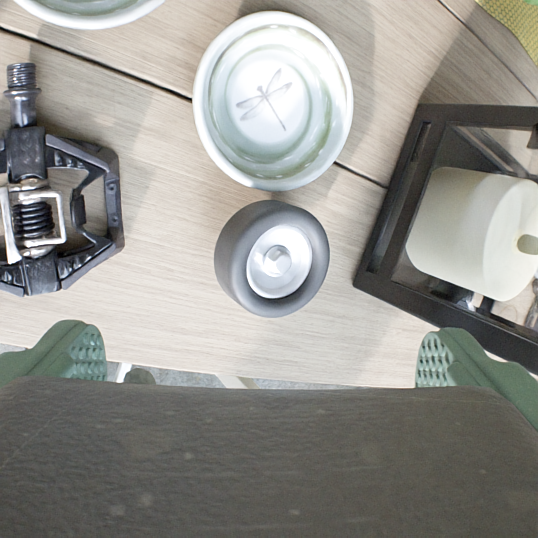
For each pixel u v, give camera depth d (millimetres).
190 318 260
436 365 108
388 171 308
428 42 298
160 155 227
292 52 238
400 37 285
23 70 169
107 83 204
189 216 244
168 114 224
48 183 190
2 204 174
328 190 286
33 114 179
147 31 206
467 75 327
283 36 229
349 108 250
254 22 210
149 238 236
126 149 218
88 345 110
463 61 321
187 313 258
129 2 185
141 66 210
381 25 275
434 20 296
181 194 239
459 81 324
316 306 306
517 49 354
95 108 204
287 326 298
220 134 229
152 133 222
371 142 294
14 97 171
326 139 257
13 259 182
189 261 251
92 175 197
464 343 103
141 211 230
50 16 163
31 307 212
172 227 241
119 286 234
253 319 283
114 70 212
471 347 101
